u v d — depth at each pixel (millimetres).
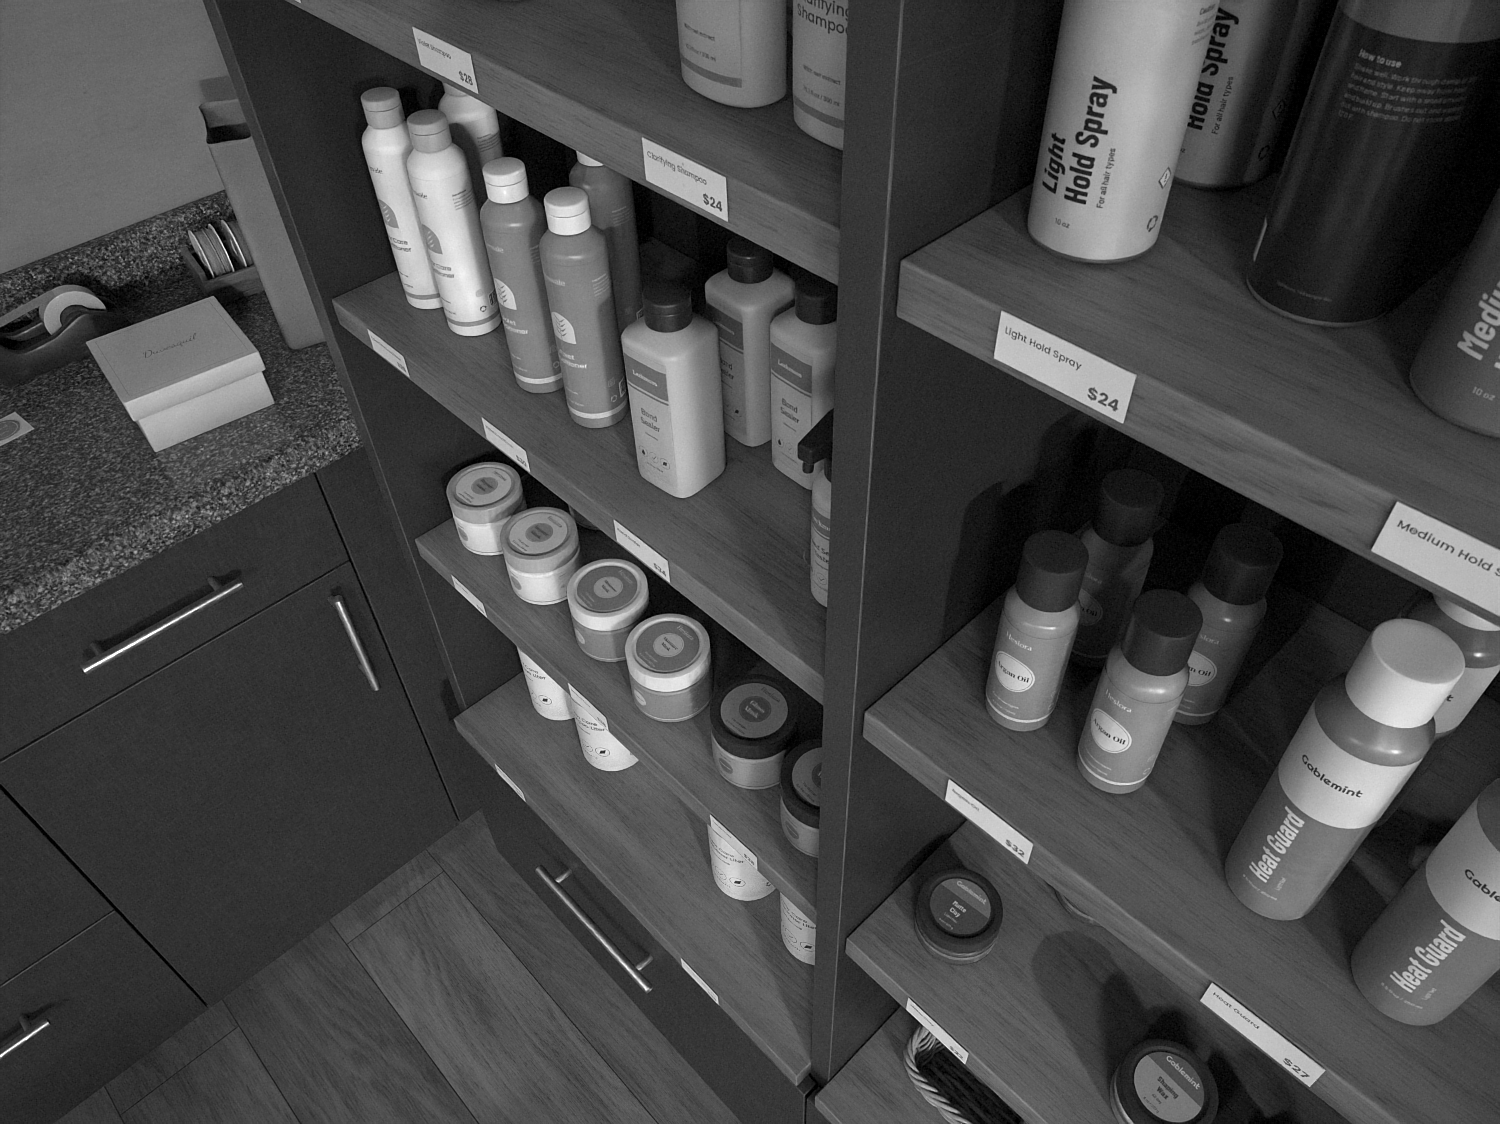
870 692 677
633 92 577
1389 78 351
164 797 1309
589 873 1345
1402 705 456
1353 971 558
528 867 1622
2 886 1214
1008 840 634
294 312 1258
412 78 969
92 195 1319
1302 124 386
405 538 1240
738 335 787
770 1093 1253
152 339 1190
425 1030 1636
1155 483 619
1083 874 604
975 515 650
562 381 913
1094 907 606
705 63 553
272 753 1395
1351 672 477
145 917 1387
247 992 1683
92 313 1270
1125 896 594
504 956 1712
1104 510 619
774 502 816
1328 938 575
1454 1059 532
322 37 898
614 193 846
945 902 889
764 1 521
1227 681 638
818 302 723
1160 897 593
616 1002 1657
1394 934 519
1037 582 583
